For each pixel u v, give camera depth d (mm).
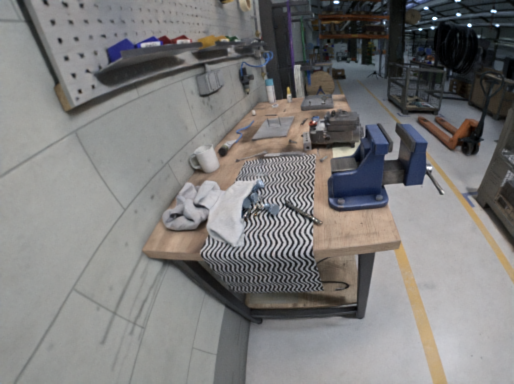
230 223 452
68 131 179
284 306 904
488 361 747
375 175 520
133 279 335
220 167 725
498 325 905
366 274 633
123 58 207
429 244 1453
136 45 233
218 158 786
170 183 558
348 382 748
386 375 772
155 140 481
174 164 583
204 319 598
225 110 982
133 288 326
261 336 918
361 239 464
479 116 4133
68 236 175
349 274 1066
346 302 935
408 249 1426
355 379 761
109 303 236
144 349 282
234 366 668
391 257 1377
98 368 140
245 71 1138
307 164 724
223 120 964
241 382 661
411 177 543
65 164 178
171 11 382
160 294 420
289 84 2367
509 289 1083
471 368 738
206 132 802
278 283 520
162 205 509
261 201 560
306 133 872
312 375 771
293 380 740
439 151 2634
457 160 2451
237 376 654
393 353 867
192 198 522
